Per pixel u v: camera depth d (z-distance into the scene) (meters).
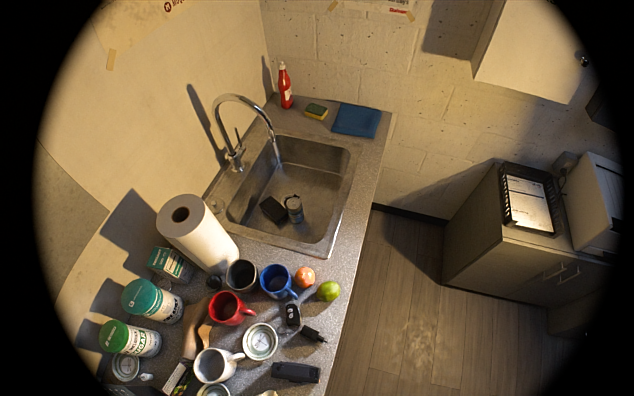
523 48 0.714
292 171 1.241
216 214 0.909
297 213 1.002
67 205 0.224
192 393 0.602
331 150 1.128
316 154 1.174
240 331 0.697
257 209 1.121
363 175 1.010
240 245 0.845
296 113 1.224
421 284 1.654
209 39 0.781
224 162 1.053
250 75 1.077
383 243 1.820
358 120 1.176
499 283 1.365
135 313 0.556
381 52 1.021
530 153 1.173
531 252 1.038
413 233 1.863
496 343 1.432
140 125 0.625
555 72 0.729
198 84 0.794
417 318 1.536
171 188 0.793
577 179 1.056
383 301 1.597
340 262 0.812
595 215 0.897
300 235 1.050
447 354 1.414
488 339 1.448
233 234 0.867
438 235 1.852
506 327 1.481
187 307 0.719
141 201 0.685
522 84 0.804
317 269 0.799
